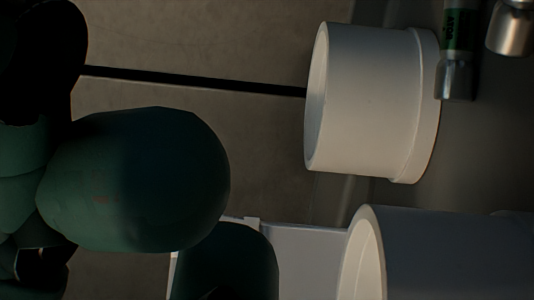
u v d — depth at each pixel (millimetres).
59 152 105
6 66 88
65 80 101
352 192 438
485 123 231
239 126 543
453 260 163
